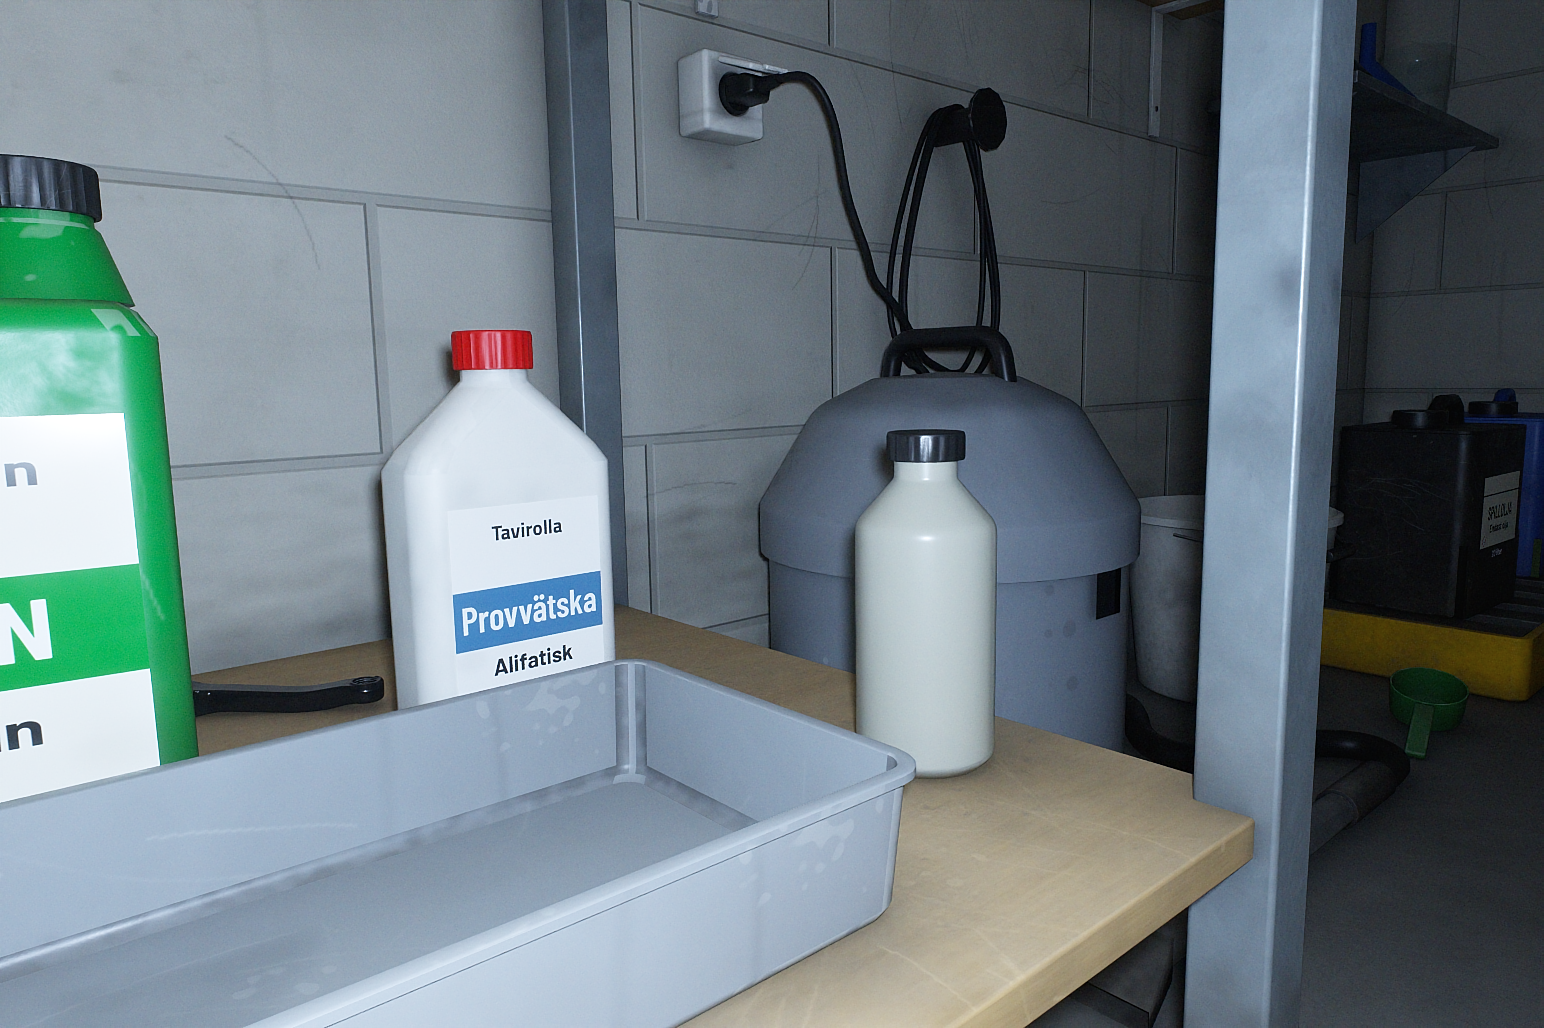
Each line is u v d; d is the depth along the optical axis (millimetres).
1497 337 1971
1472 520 1434
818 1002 326
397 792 431
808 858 337
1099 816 456
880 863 363
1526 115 1901
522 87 845
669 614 995
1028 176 1314
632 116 917
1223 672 455
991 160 1261
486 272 839
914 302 1190
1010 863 415
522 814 462
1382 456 1507
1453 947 796
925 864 415
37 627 374
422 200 799
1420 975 761
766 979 339
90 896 360
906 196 1143
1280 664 436
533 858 420
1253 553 439
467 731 452
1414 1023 706
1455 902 862
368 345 781
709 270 990
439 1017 254
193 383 705
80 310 375
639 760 505
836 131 881
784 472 902
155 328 687
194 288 700
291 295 742
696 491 1003
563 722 483
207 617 724
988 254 1240
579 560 544
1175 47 1525
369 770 423
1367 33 1694
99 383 378
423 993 250
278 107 724
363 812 422
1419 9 2013
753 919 324
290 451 751
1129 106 1456
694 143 964
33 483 369
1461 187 1990
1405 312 2086
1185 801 470
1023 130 1298
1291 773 448
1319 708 1352
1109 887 394
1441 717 1249
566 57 819
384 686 668
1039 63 1308
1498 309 1965
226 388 719
